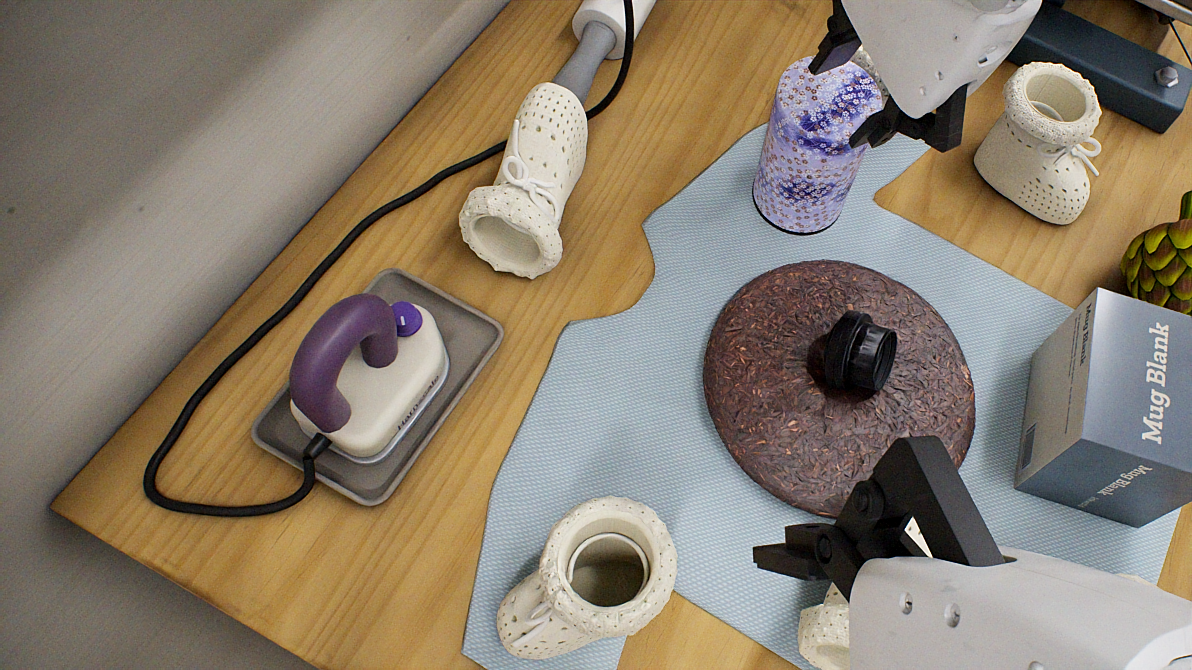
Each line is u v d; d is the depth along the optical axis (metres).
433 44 0.736
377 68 0.683
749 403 0.646
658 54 0.806
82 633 0.679
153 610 0.753
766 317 0.676
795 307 0.681
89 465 0.592
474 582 0.592
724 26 0.830
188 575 0.572
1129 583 0.214
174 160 0.543
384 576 0.587
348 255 0.681
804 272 0.702
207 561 0.577
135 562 0.698
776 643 0.601
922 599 0.232
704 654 0.593
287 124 0.620
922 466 0.256
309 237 0.683
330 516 0.599
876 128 0.610
